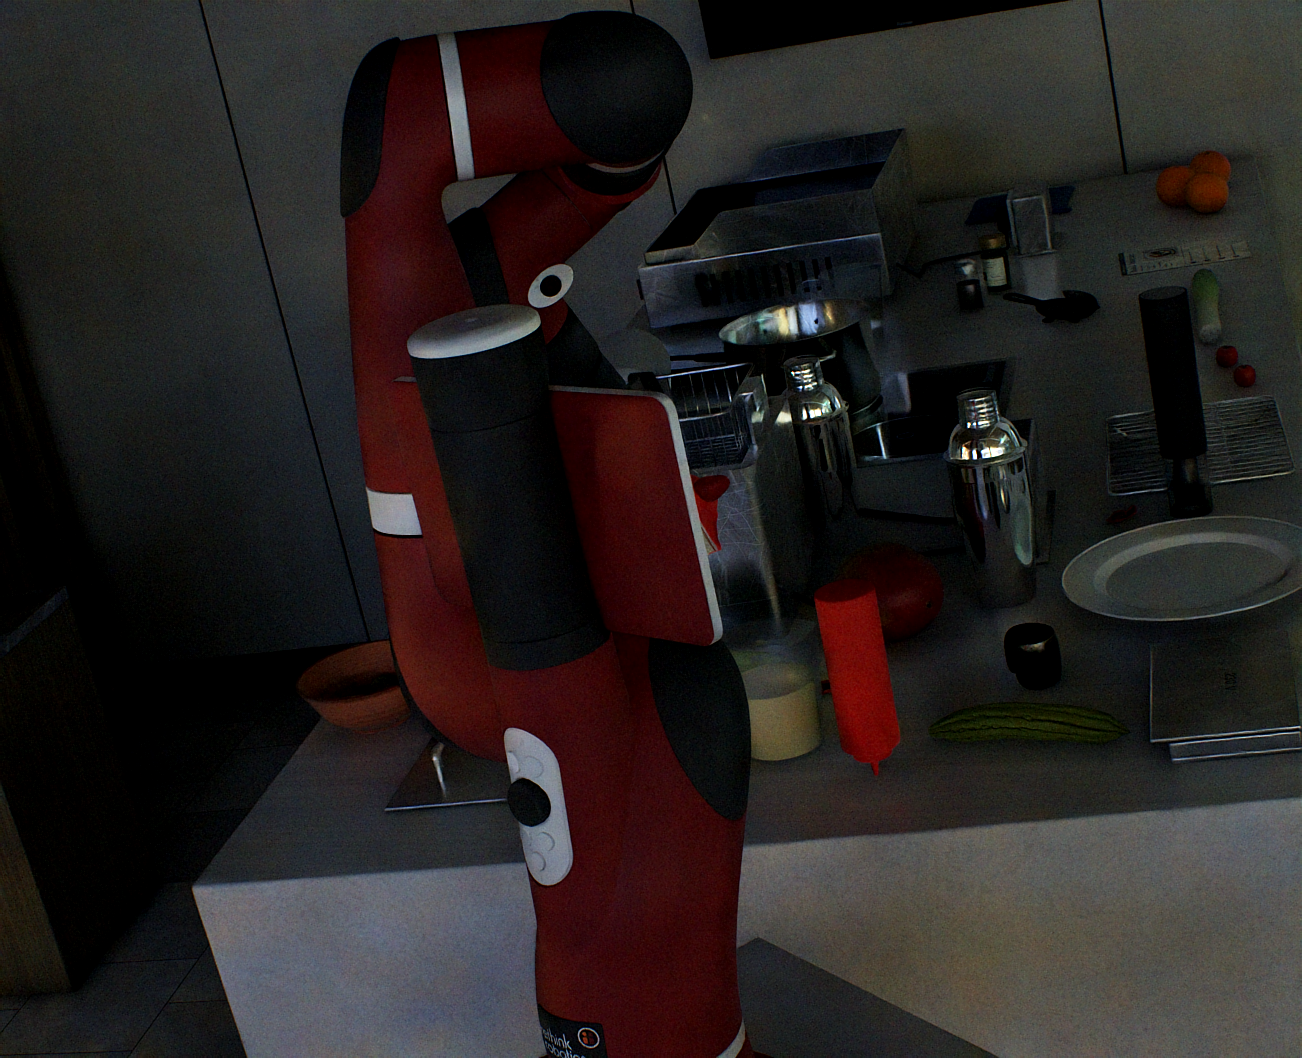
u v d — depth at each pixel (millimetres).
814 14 4075
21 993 3946
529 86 1470
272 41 4522
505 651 1372
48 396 4950
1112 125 4235
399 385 1438
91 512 5041
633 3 4339
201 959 3946
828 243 3663
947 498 2729
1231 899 1899
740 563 2352
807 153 4136
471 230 1876
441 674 1536
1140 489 2622
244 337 4792
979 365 3228
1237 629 2195
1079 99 4229
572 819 1395
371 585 4959
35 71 4655
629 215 4507
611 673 1392
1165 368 2439
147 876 4228
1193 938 1921
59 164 4726
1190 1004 1947
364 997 2133
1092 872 1917
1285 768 1905
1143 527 2446
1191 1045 1963
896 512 2702
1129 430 2764
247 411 4859
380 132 1469
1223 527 2406
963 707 2158
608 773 1394
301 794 2281
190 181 4679
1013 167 4307
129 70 4611
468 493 1336
